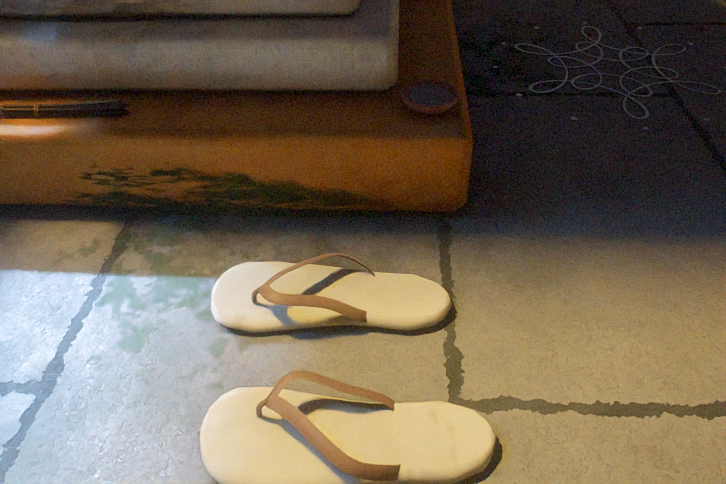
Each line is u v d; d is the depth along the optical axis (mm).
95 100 767
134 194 760
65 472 513
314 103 748
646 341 608
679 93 992
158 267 704
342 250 721
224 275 669
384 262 703
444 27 918
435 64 823
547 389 568
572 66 1074
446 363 593
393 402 543
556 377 578
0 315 652
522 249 715
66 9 748
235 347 613
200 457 522
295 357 602
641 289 662
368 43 712
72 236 750
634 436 529
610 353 597
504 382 575
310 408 543
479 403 558
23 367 599
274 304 640
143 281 688
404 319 618
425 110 701
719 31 1176
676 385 567
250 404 546
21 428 546
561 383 572
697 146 872
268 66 732
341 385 530
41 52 735
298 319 623
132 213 783
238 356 605
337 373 587
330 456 479
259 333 627
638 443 523
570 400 558
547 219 756
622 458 513
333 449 480
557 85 1021
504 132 912
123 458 523
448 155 697
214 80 748
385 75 732
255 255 717
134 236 747
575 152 867
